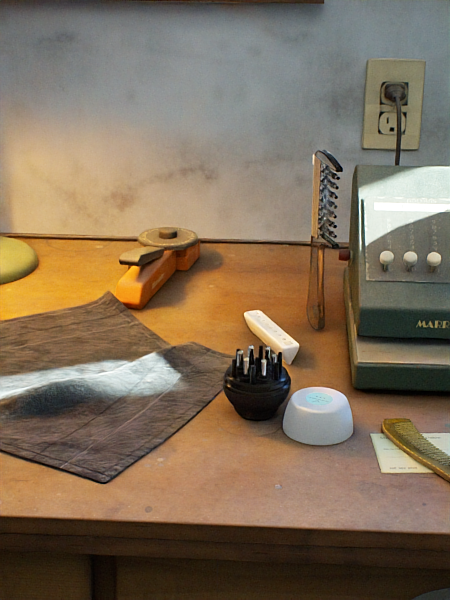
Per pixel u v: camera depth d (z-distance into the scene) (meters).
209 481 0.983
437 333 1.146
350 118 1.489
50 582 0.984
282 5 1.437
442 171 1.254
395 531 0.917
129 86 1.489
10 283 1.401
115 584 0.982
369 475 0.994
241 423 1.079
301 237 1.558
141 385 1.140
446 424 1.081
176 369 1.169
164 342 1.240
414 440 1.044
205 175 1.531
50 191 1.552
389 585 0.965
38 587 0.987
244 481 0.983
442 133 1.490
